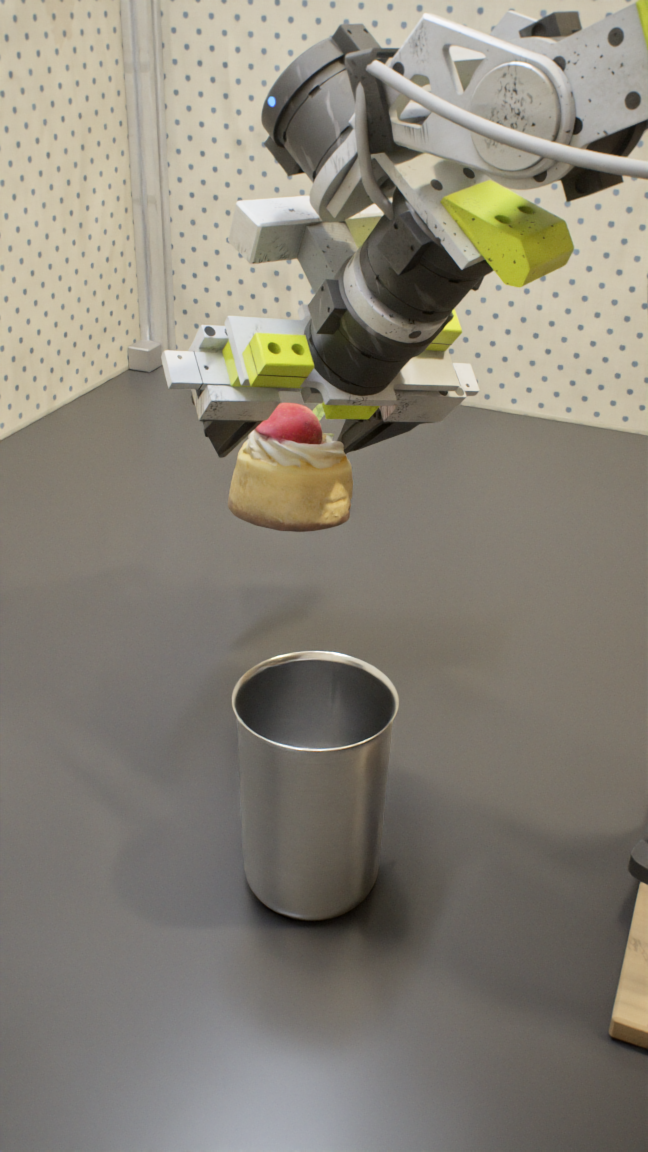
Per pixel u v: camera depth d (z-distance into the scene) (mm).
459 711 671
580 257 1027
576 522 905
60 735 640
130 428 1061
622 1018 461
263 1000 481
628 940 500
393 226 493
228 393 581
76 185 1054
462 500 936
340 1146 422
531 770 623
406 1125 430
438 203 492
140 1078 446
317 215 588
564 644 740
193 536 866
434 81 455
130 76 1086
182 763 621
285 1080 446
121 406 1112
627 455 1033
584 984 492
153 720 655
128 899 530
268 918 522
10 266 987
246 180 1120
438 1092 443
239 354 568
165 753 628
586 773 622
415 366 622
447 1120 433
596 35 414
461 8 968
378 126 475
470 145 456
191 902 530
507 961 503
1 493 926
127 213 1147
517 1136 428
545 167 440
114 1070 449
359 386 586
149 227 1155
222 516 898
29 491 931
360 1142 424
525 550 859
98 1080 444
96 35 1034
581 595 799
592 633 754
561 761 631
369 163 489
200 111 1106
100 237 1110
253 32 1049
